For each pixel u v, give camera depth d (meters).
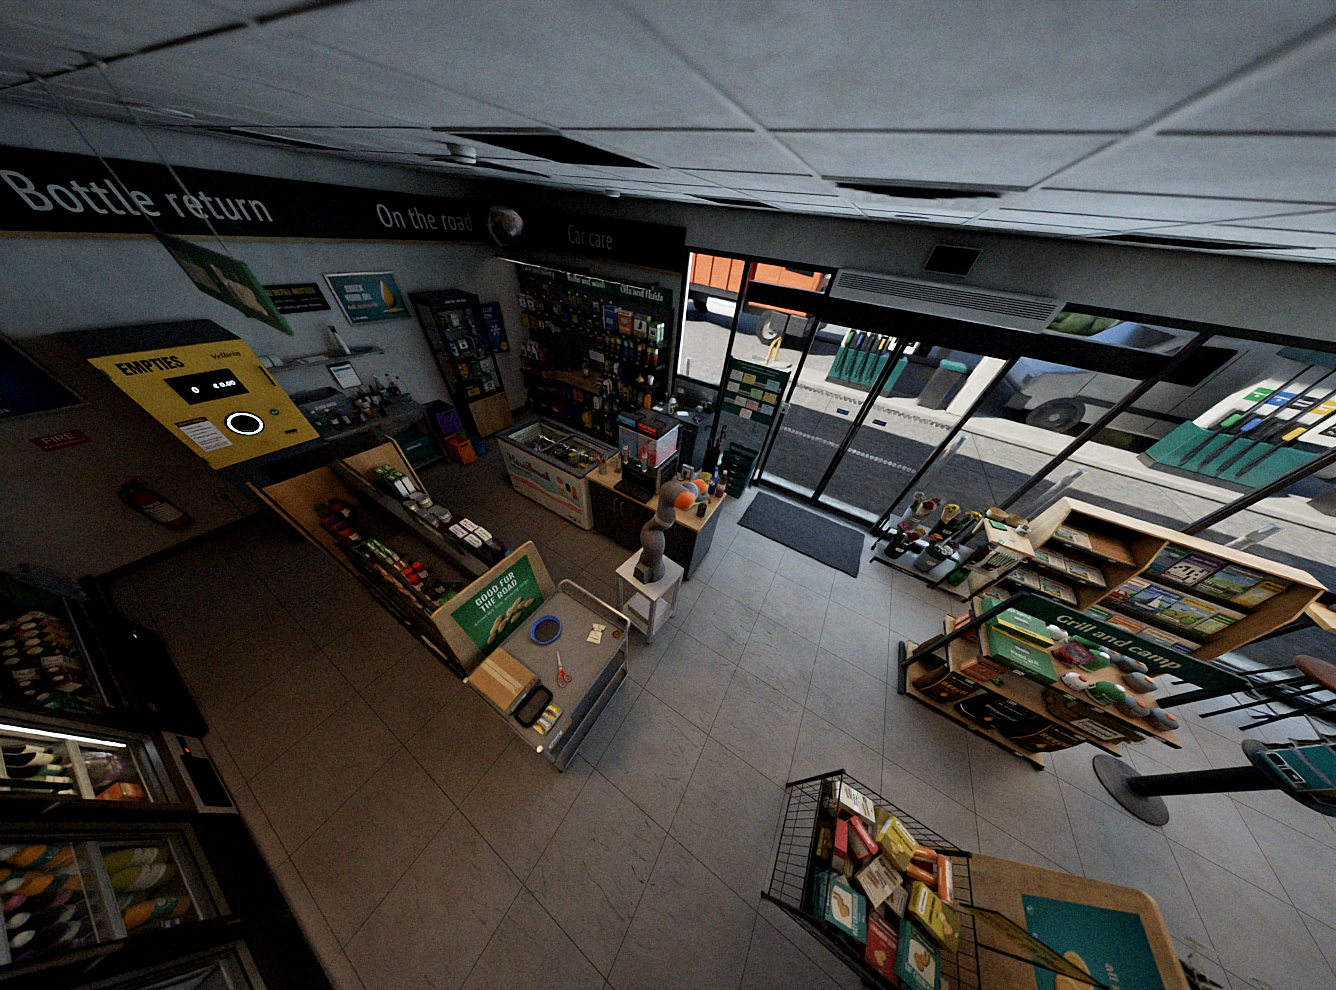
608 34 0.375
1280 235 1.086
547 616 1.953
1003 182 0.833
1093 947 1.022
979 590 3.215
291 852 1.724
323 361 3.126
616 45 0.397
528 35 0.399
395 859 1.739
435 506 2.266
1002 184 0.856
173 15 0.464
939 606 3.326
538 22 0.368
